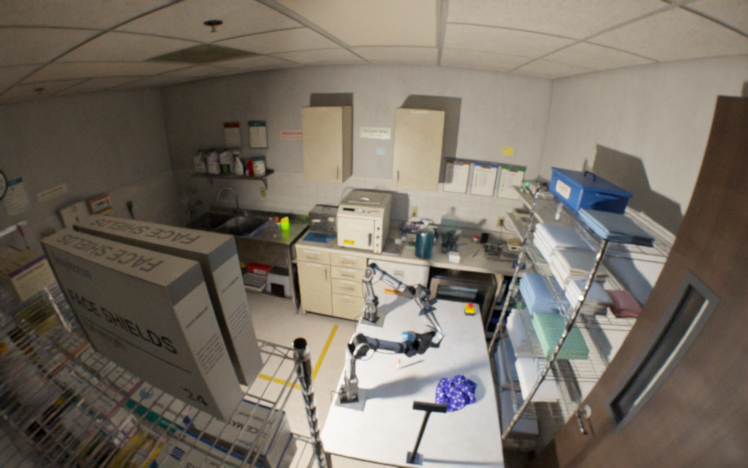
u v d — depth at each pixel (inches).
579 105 66.25
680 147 31.29
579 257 47.04
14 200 63.46
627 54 35.17
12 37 19.44
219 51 64.96
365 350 48.61
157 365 12.74
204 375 11.60
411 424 50.70
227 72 101.74
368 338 50.14
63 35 25.75
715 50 19.50
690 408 20.02
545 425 63.18
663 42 24.71
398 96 100.06
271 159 122.71
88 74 55.30
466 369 62.73
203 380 11.65
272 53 71.80
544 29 35.30
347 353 49.90
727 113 18.49
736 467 11.49
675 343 29.32
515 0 27.05
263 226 122.90
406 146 95.09
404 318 79.56
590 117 60.70
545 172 91.68
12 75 32.92
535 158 96.84
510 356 70.00
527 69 73.59
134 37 36.55
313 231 119.04
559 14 27.96
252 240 112.92
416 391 57.84
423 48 63.89
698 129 27.10
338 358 103.88
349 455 44.95
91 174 93.23
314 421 21.25
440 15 37.72
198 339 11.18
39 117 67.11
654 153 37.83
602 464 31.90
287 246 109.86
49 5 16.90
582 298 35.99
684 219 26.61
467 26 41.40
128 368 14.78
